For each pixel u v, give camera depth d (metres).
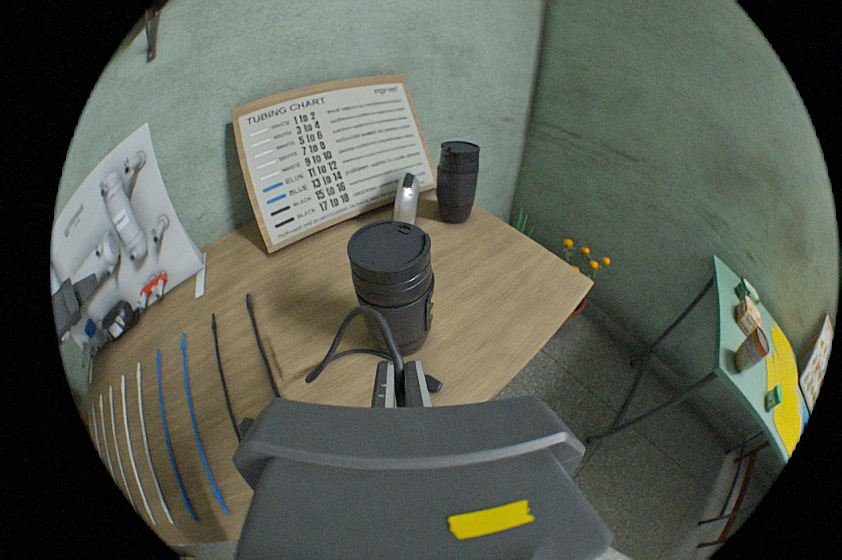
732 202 0.468
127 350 0.184
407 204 0.444
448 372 0.300
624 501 0.533
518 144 1.137
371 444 0.053
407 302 0.225
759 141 0.247
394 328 0.246
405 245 0.223
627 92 0.647
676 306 0.834
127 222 0.164
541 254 0.480
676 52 0.366
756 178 0.327
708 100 0.376
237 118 0.334
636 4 0.339
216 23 0.160
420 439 0.057
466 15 0.532
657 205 0.776
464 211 0.509
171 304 0.304
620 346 1.159
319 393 0.261
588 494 0.610
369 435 0.056
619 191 0.899
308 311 0.349
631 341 1.103
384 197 0.562
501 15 0.589
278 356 0.287
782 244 0.271
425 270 0.222
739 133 0.322
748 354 0.223
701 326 0.729
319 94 0.432
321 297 0.371
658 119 0.604
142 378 0.170
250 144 0.366
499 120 0.951
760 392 0.176
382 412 0.067
